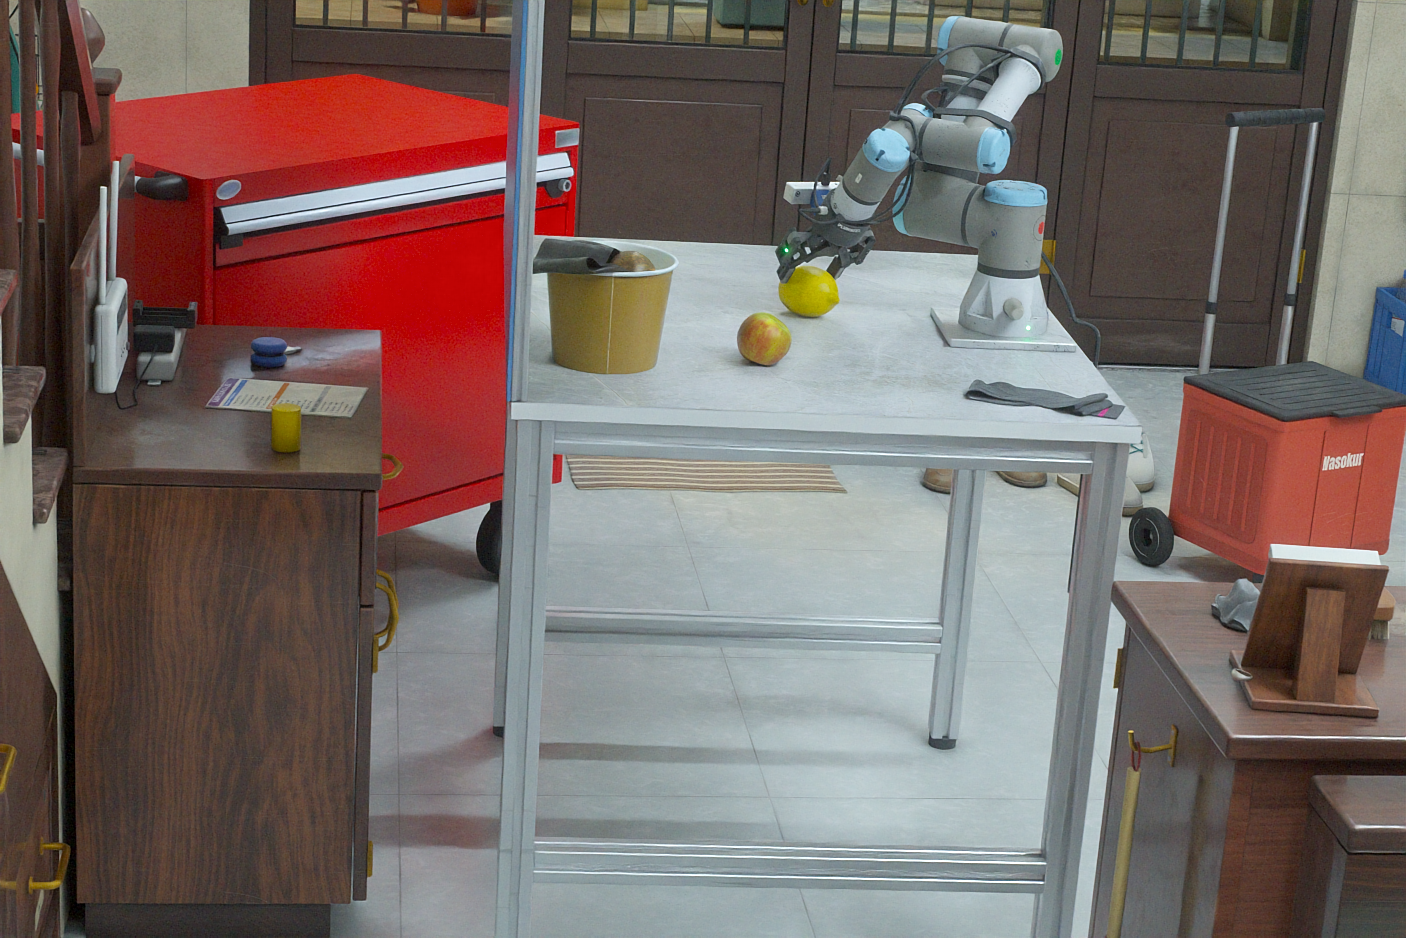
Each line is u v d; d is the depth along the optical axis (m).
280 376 3.892
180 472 3.451
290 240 4.404
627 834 4.083
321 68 6.467
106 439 3.550
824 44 6.587
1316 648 2.626
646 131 6.608
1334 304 6.933
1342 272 6.908
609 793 4.221
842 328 3.756
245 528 3.486
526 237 3.239
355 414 3.734
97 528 3.461
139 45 6.351
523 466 3.338
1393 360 6.803
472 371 4.841
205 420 3.661
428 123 4.806
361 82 5.173
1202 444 5.305
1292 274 5.432
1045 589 5.272
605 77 6.559
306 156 4.449
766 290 3.943
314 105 4.904
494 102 6.545
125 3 6.316
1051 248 6.825
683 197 6.673
